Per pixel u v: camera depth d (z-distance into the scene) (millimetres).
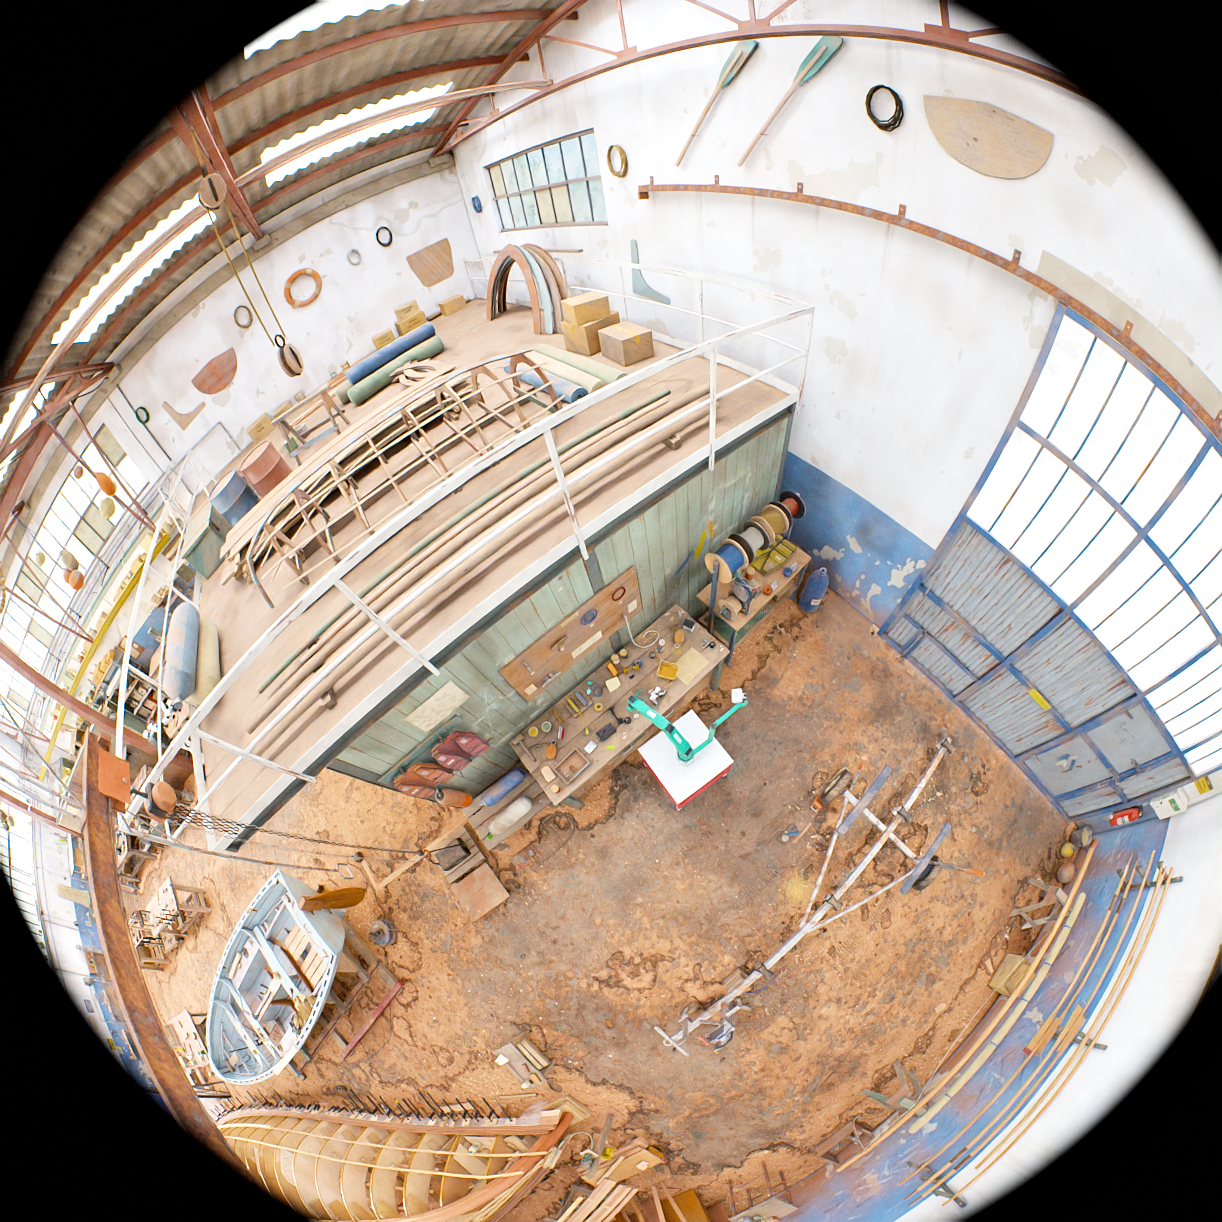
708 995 2778
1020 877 2681
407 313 5265
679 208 2685
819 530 4408
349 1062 2120
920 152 1020
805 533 4635
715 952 3014
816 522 4369
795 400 3081
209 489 4341
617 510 2521
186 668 1839
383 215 3849
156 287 1503
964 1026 1917
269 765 1630
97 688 3275
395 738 2399
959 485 2625
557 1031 2648
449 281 5583
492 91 1536
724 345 3668
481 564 2501
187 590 5000
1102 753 2148
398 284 4995
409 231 4377
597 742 3368
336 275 4103
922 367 2267
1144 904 1019
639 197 2726
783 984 2738
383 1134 1309
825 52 679
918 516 3173
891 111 877
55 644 2226
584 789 3792
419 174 3606
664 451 2868
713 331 3632
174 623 1949
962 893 2814
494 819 3365
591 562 2738
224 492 2724
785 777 3822
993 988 2049
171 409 3185
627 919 3270
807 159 1596
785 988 2711
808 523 4487
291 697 2012
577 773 3199
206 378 3454
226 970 1967
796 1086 2043
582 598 2932
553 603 2735
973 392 2047
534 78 1868
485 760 3437
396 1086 2044
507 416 3393
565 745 3378
